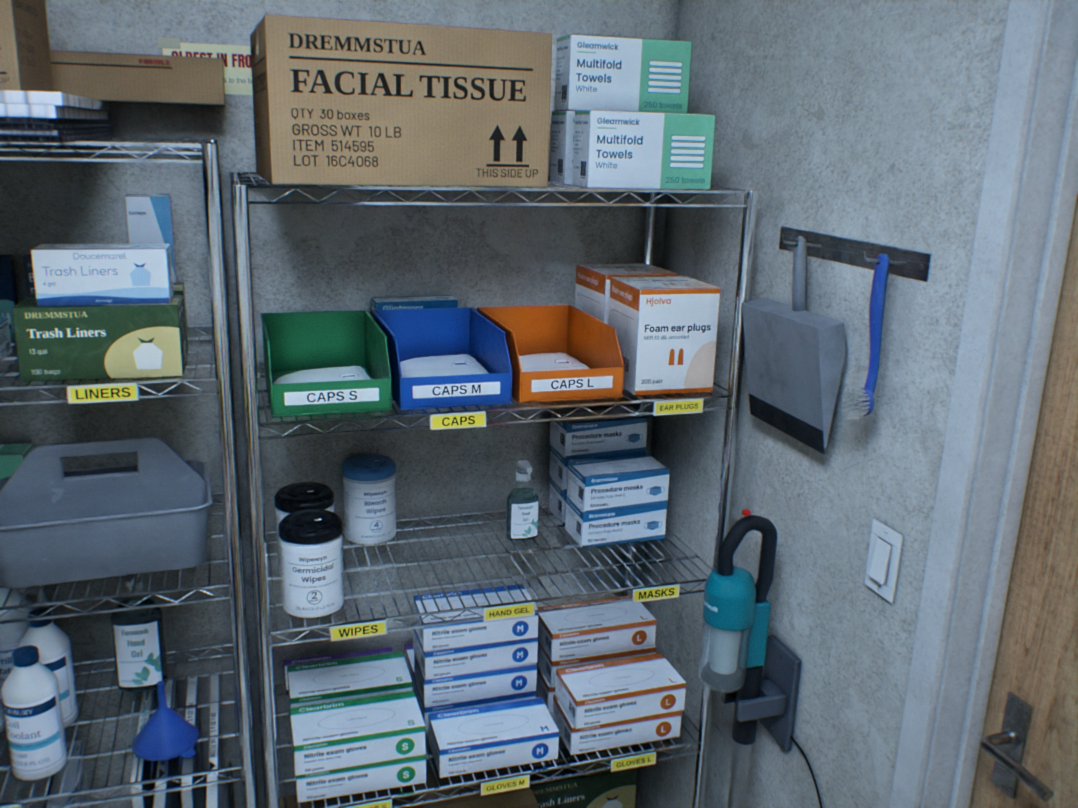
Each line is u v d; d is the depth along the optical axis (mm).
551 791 2313
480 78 1558
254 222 1917
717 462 2008
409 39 1505
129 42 1767
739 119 1846
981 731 1417
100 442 1664
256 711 2200
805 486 1699
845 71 1524
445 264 2058
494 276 2098
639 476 2037
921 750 1420
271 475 2065
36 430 1896
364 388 1627
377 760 1821
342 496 2126
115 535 1600
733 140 1872
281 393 1587
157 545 1631
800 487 1714
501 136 1594
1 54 1348
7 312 1737
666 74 1756
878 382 1489
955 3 1288
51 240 1815
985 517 1323
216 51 1814
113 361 1491
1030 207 1207
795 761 1779
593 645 2092
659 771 2388
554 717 2062
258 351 1987
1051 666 1292
